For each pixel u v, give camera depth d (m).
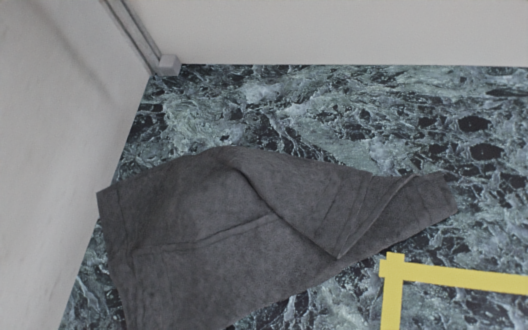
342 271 0.622
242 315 0.612
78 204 0.927
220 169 0.675
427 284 0.588
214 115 0.796
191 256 0.625
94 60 0.942
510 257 0.577
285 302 0.623
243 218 0.627
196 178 0.666
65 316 0.695
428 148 0.671
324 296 0.614
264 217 0.628
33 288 0.828
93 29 0.932
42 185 0.833
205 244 0.612
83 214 0.943
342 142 0.710
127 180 0.775
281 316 0.616
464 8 0.623
